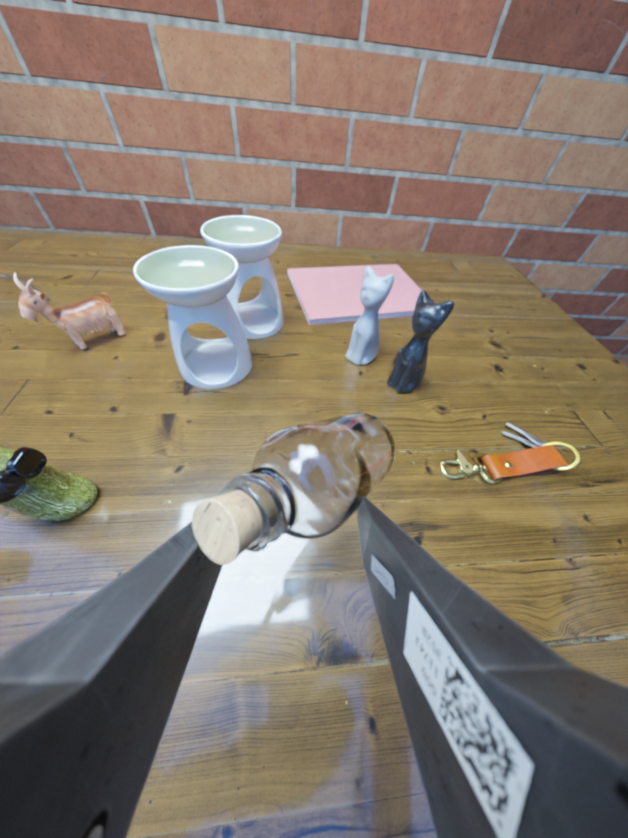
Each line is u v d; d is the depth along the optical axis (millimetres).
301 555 218
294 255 561
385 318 441
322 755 156
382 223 645
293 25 426
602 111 515
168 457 262
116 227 627
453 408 330
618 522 256
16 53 435
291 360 361
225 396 315
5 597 188
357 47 445
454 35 440
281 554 218
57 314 304
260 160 548
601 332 932
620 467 295
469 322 452
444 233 668
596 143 550
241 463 264
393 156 552
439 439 300
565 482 278
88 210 600
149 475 250
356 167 563
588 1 420
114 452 261
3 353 330
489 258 629
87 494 223
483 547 233
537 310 495
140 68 452
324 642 186
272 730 160
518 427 319
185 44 435
